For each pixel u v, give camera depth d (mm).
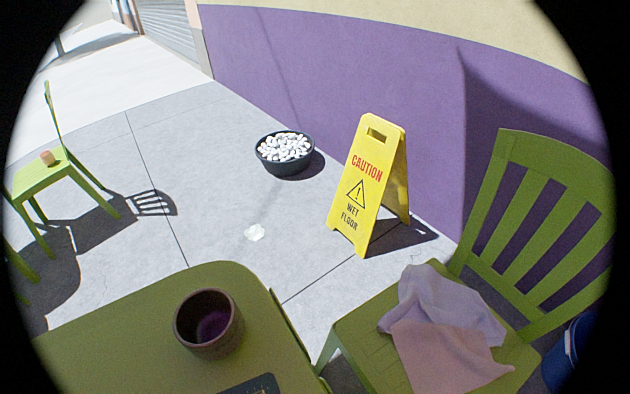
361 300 1164
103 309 422
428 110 1139
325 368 978
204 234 1486
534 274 1038
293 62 1793
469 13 809
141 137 2375
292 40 1685
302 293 1203
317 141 2009
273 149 1806
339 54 1413
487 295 1135
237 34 2268
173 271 1319
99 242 1480
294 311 1145
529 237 997
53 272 1332
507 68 801
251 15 1935
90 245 1466
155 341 384
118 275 1312
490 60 834
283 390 334
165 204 1684
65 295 1228
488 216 1122
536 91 759
